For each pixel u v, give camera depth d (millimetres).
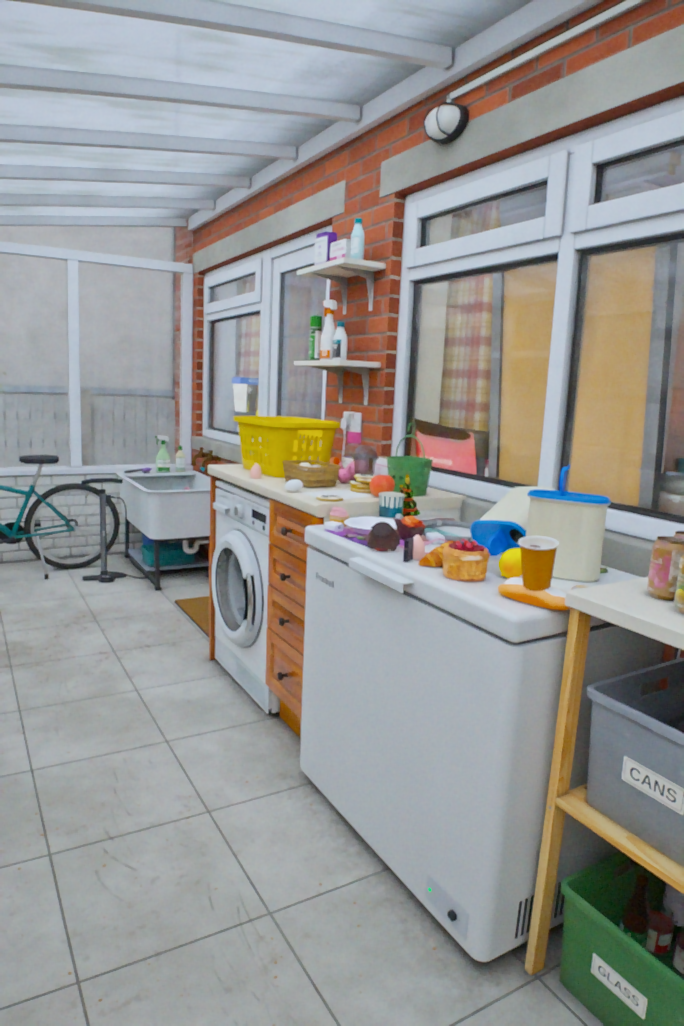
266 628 2470
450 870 1489
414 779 1595
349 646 1834
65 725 2426
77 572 4357
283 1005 1346
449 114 2218
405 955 1487
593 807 1327
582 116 1831
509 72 2058
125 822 1904
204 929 1534
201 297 4785
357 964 1457
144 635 3336
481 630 1377
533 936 1427
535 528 1567
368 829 1796
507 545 1744
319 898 1651
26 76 2102
